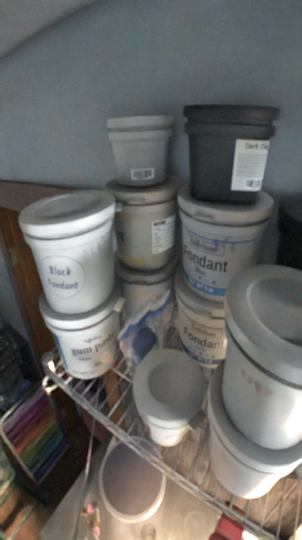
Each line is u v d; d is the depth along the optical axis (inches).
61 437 69.38
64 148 29.00
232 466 10.62
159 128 16.02
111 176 26.22
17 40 24.90
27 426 56.74
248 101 15.81
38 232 12.74
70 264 14.05
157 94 19.61
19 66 28.27
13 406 51.46
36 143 32.04
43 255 13.89
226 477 11.51
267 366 7.07
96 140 25.52
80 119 25.70
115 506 34.07
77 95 24.64
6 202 42.89
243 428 9.59
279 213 13.43
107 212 14.27
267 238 18.77
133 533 35.52
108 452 41.03
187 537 34.61
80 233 13.42
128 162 16.92
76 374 18.55
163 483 36.62
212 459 12.65
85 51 21.88
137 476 37.64
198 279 16.19
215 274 15.19
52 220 13.06
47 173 33.02
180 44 16.85
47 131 29.72
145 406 12.86
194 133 12.33
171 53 17.52
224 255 14.38
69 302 15.33
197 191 14.07
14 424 53.65
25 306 59.07
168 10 16.23
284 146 15.54
